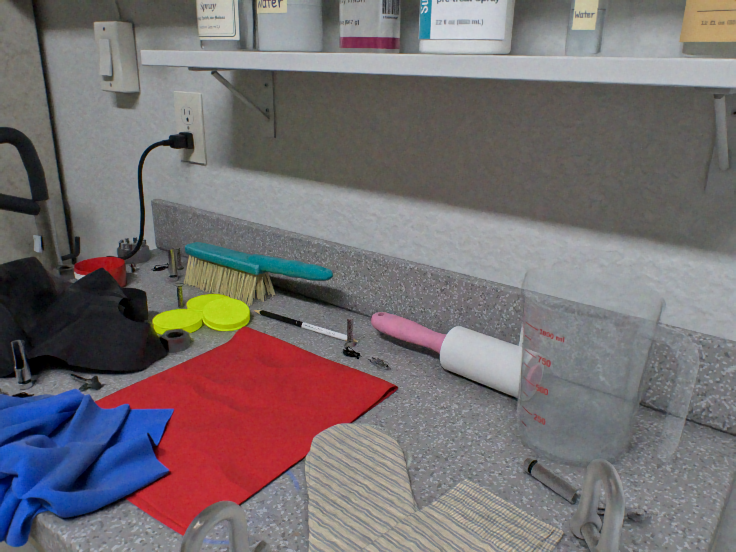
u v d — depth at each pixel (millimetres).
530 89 664
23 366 659
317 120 860
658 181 609
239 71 931
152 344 724
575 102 639
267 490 511
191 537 367
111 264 973
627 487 521
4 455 491
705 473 540
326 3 800
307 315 853
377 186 825
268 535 463
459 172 743
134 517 479
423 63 555
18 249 1285
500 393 663
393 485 512
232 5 766
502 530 465
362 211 852
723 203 579
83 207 1330
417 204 793
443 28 586
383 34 651
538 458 557
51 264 1165
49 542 479
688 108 577
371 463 539
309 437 575
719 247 590
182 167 1078
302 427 590
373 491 504
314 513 479
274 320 835
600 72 465
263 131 925
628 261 647
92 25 1136
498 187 717
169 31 1007
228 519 387
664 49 576
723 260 591
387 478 520
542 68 491
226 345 753
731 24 454
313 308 877
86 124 1237
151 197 1161
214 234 1015
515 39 660
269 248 940
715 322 610
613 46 603
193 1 954
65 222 1352
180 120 1039
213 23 783
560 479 509
